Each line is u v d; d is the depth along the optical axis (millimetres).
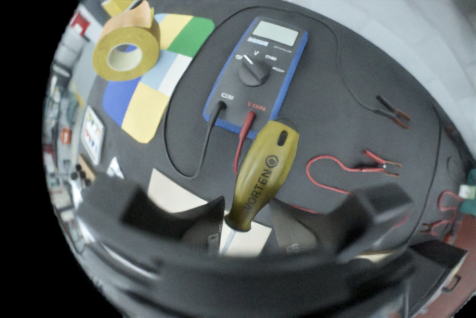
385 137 244
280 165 108
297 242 64
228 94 166
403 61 282
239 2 222
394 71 266
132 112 171
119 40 83
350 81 241
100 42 54
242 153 202
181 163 186
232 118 165
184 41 196
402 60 282
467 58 132
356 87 242
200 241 52
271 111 173
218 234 87
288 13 235
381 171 222
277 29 184
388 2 164
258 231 191
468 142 349
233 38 214
